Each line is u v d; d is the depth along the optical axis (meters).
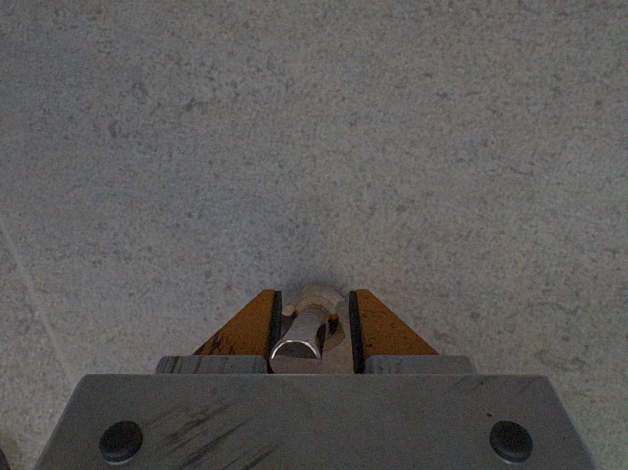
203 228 0.152
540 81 0.144
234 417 0.073
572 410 0.142
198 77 0.153
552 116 0.143
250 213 0.151
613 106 0.142
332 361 0.148
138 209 0.154
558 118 0.143
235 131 0.152
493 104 0.145
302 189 0.150
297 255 0.149
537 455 0.068
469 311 0.145
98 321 0.155
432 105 0.146
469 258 0.145
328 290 0.134
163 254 0.153
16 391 0.157
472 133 0.145
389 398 0.076
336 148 0.149
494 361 0.144
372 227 0.148
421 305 0.146
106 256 0.155
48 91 0.157
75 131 0.156
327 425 0.072
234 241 0.151
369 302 0.131
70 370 0.155
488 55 0.145
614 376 0.141
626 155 0.141
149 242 0.154
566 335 0.142
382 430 0.071
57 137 0.157
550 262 0.143
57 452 0.068
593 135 0.142
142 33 0.155
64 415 0.073
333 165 0.149
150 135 0.154
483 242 0.145
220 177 0.152
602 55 0.142
